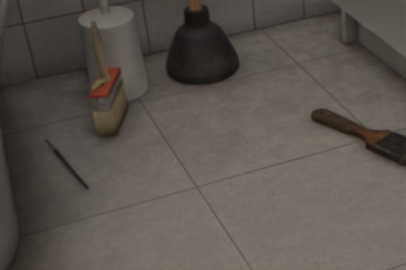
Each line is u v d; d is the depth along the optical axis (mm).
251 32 1707
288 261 1126
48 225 1212
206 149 1359
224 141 1376
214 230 1187
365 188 1254
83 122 1444
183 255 1145
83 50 1587
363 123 1404
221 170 1308
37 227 1209
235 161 1327
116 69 1428
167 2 1606
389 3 1400
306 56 1611
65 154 1364
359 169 1295
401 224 1180
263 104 1469
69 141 1396
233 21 1685
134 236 1183
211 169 1311
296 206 1224
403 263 1113
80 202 1255
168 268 1124
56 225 1211
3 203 1096
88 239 1182
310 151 1341
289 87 1514
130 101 1497
